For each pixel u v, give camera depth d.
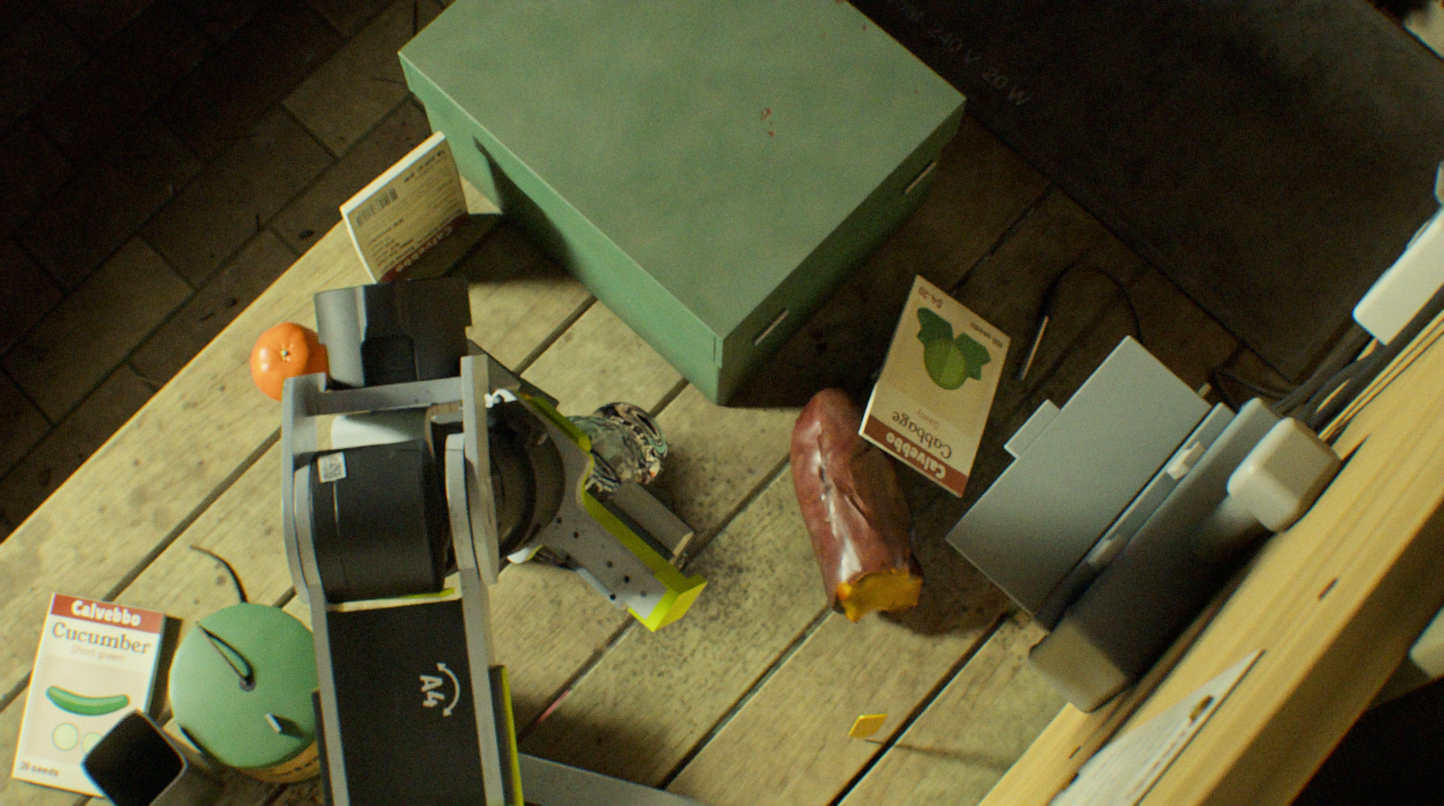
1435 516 0.386
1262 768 0.367
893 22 1.262
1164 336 1.190
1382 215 1.218
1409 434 0.531
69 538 1.138
